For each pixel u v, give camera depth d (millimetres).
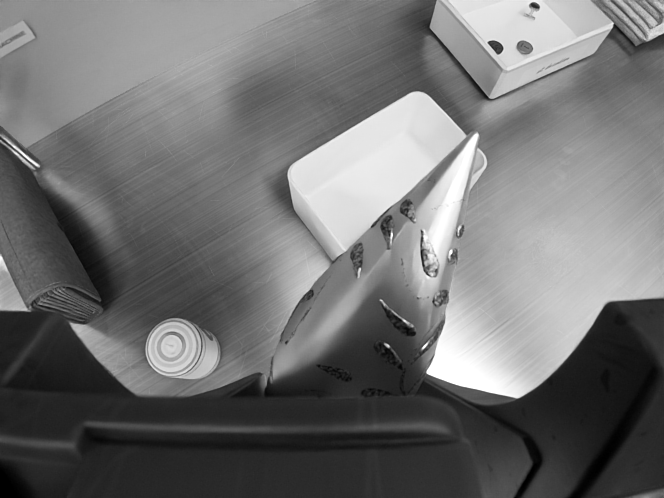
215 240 449
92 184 468
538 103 517
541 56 472
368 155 480
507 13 565
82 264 437
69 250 392
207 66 524
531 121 508
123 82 499
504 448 68
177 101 506
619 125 511
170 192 466
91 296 381
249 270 440
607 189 480
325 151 411
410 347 104
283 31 545
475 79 518
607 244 457
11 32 358
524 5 572
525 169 485
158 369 337
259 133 492
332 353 106
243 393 116
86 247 444
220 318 423
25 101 434
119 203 461
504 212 467
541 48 545
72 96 469
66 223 452
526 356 416
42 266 333
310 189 462
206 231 452
